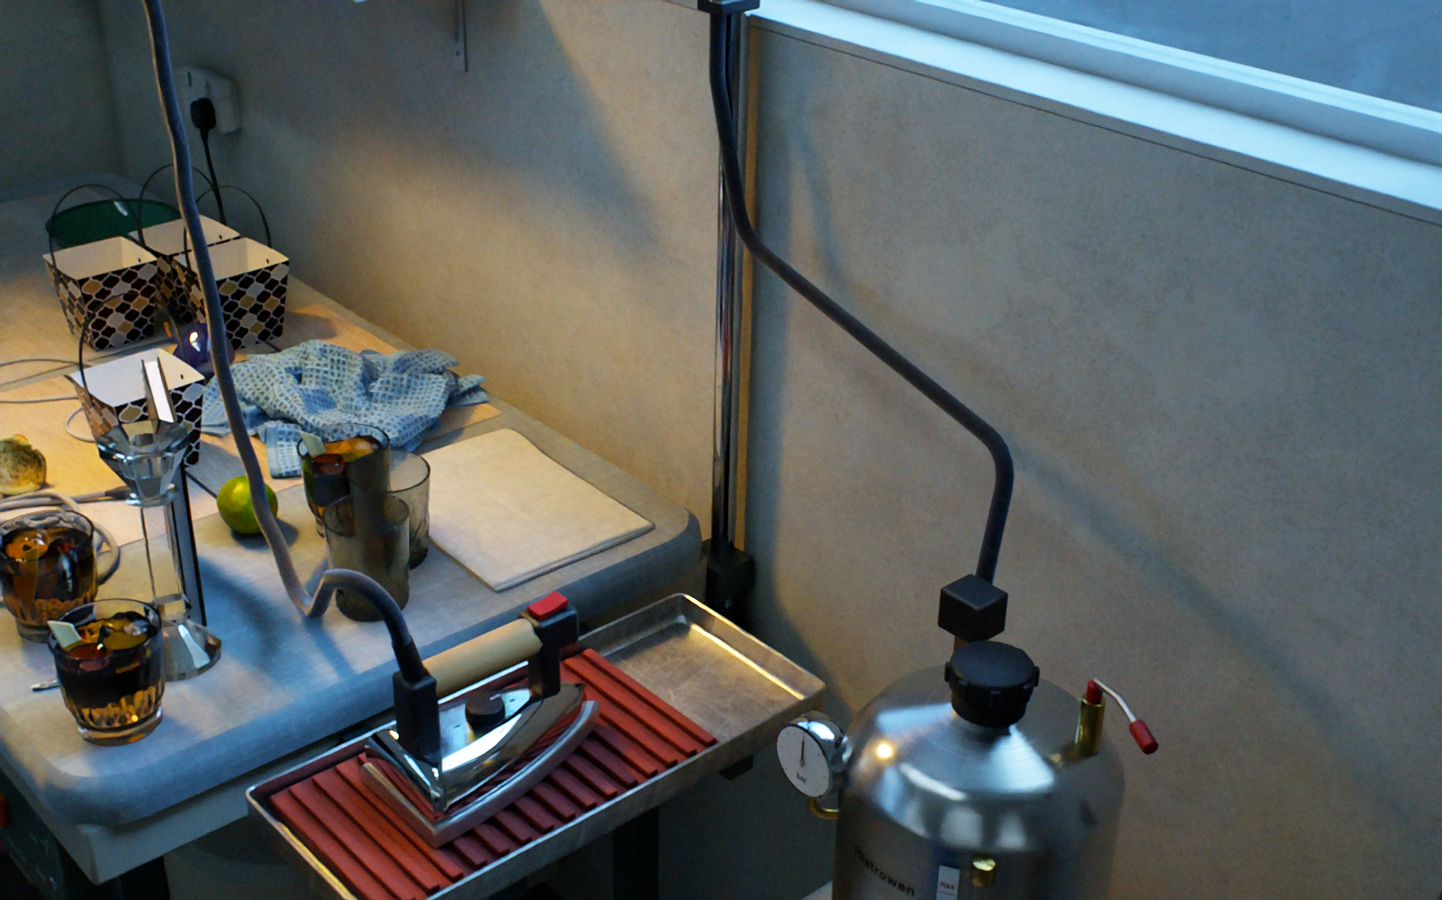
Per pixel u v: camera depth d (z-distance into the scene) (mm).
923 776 1212
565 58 1819
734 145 1584
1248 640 1360
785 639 1828
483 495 1806
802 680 1583
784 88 1577
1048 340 1425
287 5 2247
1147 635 1439
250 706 1481
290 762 1511
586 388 1977
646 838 1988
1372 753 1303
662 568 1729
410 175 2136
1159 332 1337
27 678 1513
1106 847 1236
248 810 1414
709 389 1799
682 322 1800
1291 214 1219
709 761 1477
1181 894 1498
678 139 1715
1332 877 1367
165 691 1499
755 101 1612
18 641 1563
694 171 1711
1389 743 1288
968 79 1407
